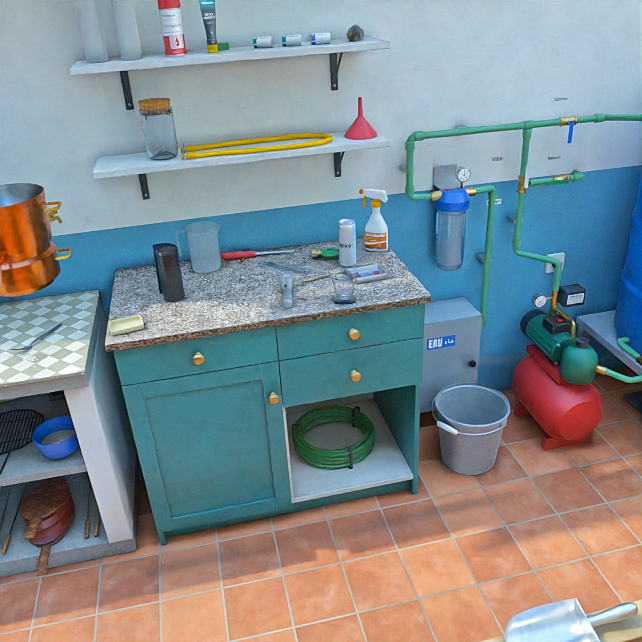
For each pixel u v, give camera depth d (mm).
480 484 2427
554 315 2545
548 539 2177
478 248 2571
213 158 1990
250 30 2019
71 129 2037
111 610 2017
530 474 2459
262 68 2079
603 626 1001
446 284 2616
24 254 1893
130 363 1866
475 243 2557
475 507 2325
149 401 1948
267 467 2168
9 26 1868
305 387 2040
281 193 2287
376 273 2116
